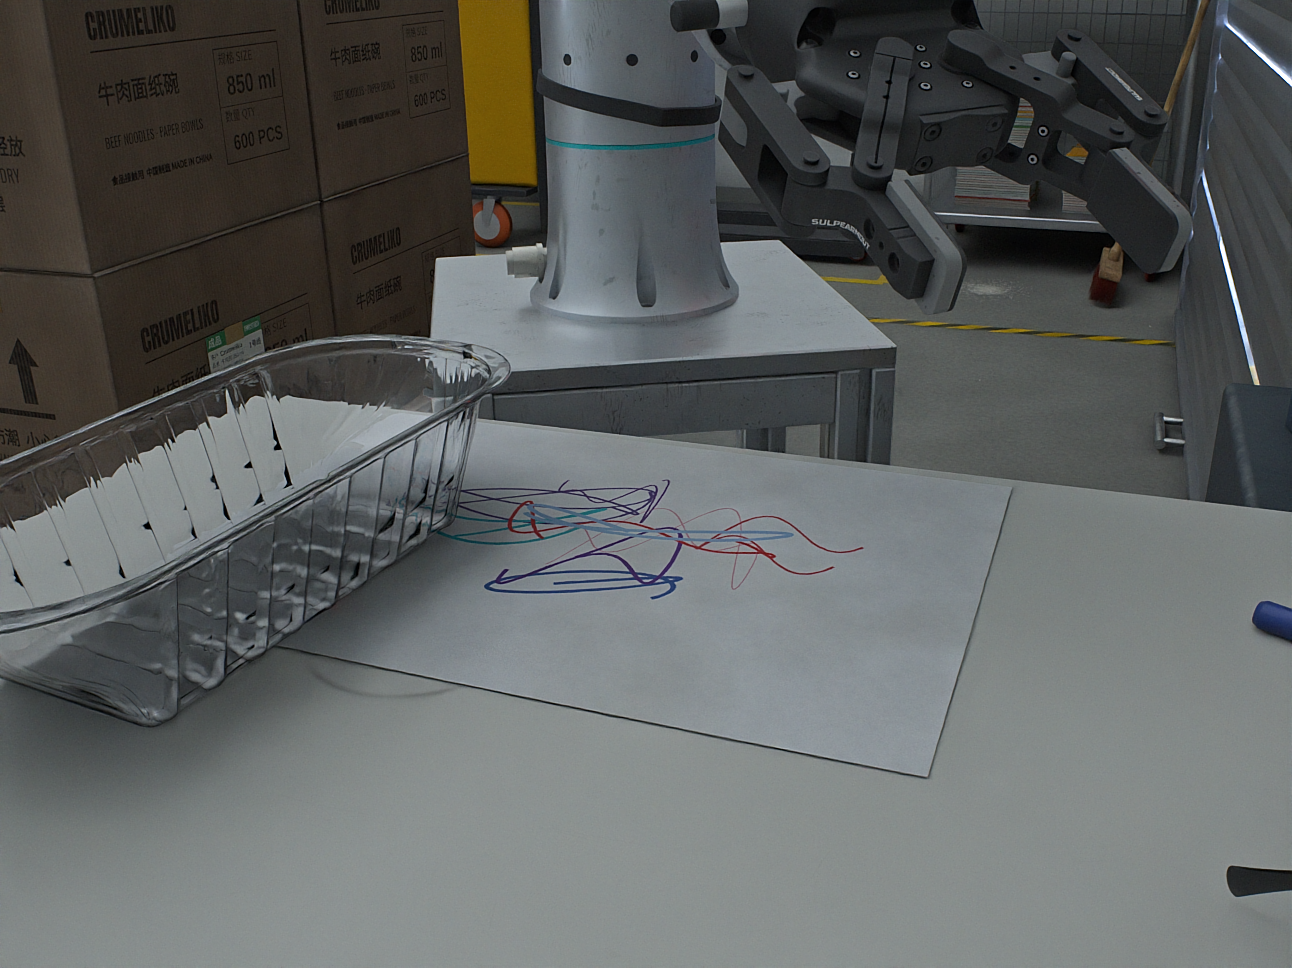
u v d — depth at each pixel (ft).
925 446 8.888
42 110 5.685
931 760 1.138
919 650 1.316
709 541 1.569
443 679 1.285
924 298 1.170
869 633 1.351
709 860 1.026
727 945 0.936
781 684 1.262
